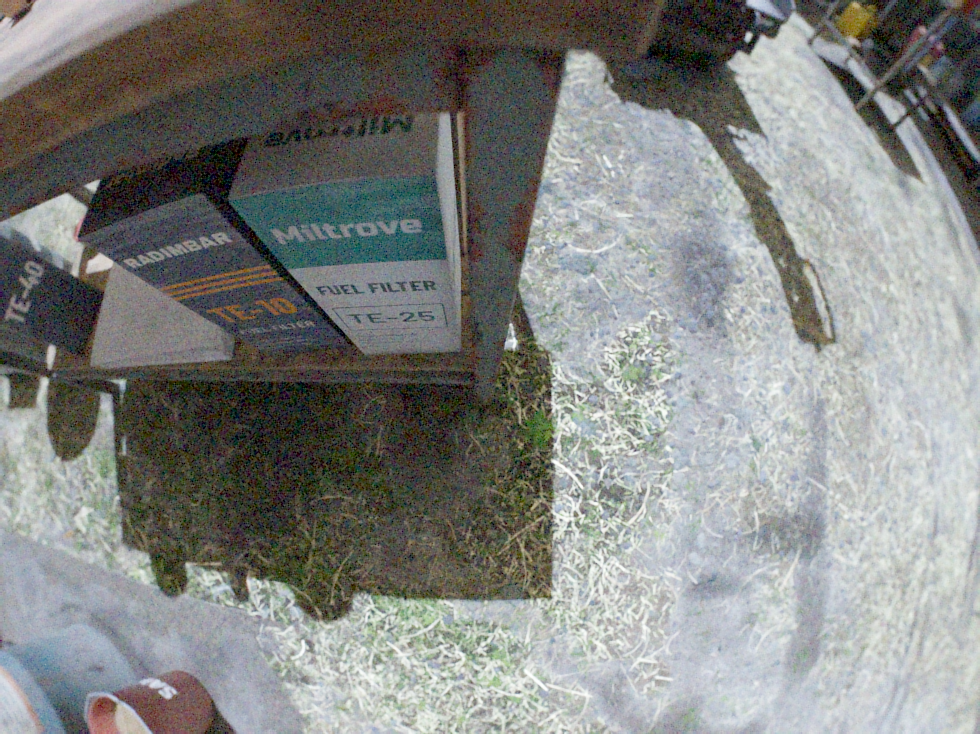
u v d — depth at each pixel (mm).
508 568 808
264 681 705
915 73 1604
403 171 222
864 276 1046
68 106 66
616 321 946
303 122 130
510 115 130
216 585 759
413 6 71
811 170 1150
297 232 273
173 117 109
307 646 739
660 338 935
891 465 883
